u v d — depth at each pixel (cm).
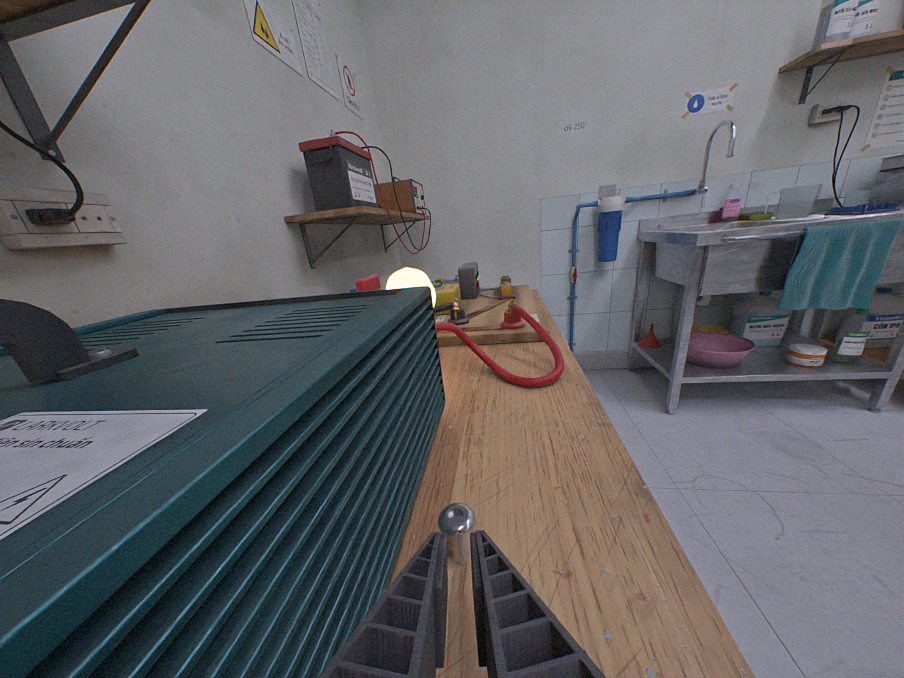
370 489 12.2
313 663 8.0
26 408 10.1
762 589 78.2
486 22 145.9
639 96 147.5
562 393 27.3
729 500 102.4
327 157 90.3
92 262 48.3
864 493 99.5
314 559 8.3
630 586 12.7
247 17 81.2
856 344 133.0
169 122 60.7
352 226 133.3
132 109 54.6
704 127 148.1
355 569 10.9
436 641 7.3
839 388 152.9
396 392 14.9
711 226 153.8
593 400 25.7
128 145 53.8
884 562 80.8
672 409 146.5
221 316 22.5
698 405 152.5
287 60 95.8
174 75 62.0
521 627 5.7
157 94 58.8
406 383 17.3
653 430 138.9
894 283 159.6
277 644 7.1
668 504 103.5
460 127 162.9
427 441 20.0
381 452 13.1
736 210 151.3
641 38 140.0
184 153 63.3
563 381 29.3
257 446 6.6
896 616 70.6
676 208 161.7
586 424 22.9
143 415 8.6
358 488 11.3
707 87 142.7
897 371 126.0
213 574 5.5
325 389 9.1
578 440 21.3
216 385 10.2
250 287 78.2
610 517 15.6
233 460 6.0
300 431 8.2
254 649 6.4
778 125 143.9
